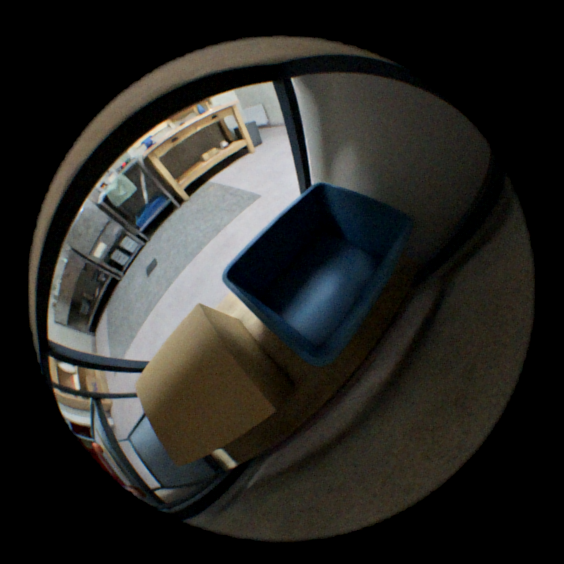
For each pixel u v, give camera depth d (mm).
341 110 224
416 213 336
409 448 87
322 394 351
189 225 1312
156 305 1012
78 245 712
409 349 304
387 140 227
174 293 995
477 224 137
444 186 200
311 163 481
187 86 78
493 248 106
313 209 433
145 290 1140
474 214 132
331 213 448
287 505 96
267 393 229
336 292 448
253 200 1172
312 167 496
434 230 319
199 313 306
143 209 1534
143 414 445
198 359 265
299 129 305
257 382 239
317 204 432
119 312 1193
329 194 390
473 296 151
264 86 1418
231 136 1690
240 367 242
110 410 736
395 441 120
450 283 267
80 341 933
